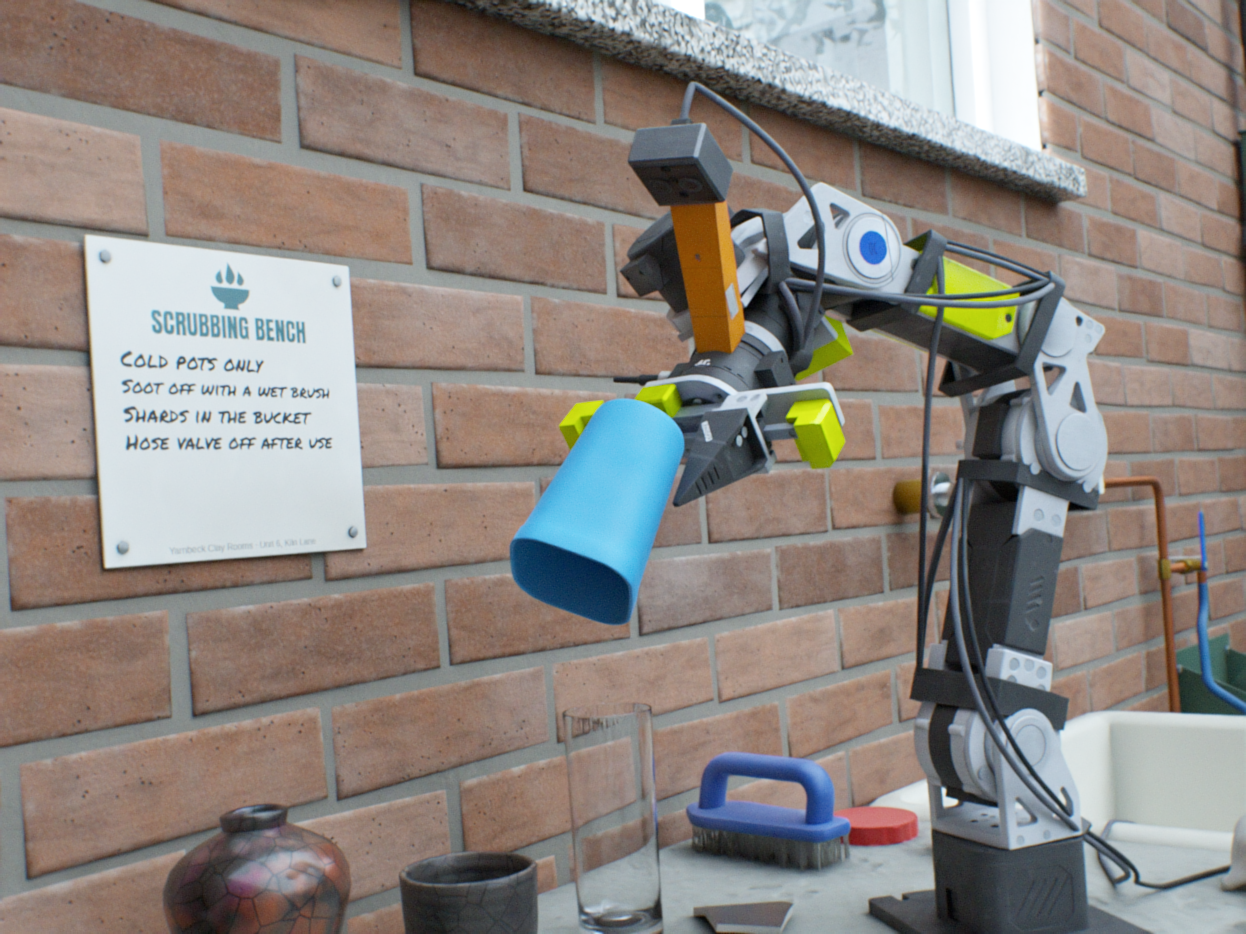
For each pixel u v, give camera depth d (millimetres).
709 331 785
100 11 849
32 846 784
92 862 814
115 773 825
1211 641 2395
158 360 859
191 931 725
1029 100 2000
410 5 1048
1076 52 2090
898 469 1590
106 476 827
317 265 958
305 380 944
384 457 1002
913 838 1178
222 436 891
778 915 954
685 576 1266
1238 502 2596
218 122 910
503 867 910
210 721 881
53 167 817
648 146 728
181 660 867
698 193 740
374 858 973
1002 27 2023
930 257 853
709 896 1045
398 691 1001
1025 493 892
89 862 813
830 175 1511
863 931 935
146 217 864
